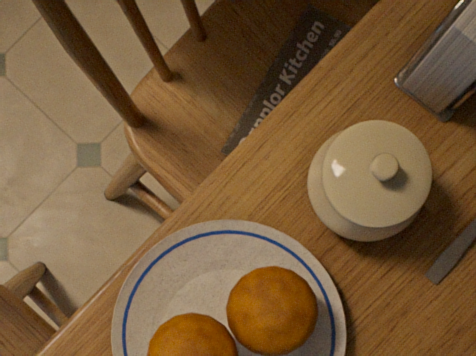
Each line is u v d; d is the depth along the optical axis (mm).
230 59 958
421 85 625
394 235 648
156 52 891
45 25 1416
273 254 633
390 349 644
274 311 570
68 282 1397
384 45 655
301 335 577
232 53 958
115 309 625
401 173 574
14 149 1407
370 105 653
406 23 656
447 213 649
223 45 959
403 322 645
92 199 1403
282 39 959
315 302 584
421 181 579
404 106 653
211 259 636
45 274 1397
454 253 643
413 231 648
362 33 655
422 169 579
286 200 649
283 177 650
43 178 1405
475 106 653
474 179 650
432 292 646
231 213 649
